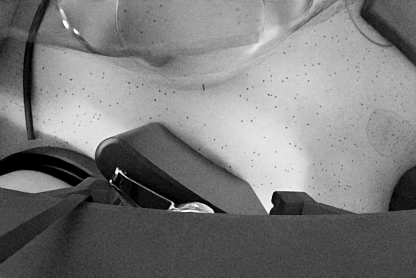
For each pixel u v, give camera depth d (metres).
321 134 0.195
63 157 0.166
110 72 0.180
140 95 0.184
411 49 0.172
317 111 0.192
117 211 0.057
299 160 0.198
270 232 0.054
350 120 0.195
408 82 0.192
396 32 0.167
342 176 0.202
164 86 0.184
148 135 0.130
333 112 0.193
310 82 0.188
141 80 0.182
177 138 0.184
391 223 0.058
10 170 0.171
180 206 0.092
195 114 0.188
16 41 0.170
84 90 0.181
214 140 0.192
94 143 0.188
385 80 0.191
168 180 0.097
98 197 0.094
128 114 0.186
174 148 0.147
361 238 0.051
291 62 0.185
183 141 0.191
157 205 0.093
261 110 0.190
